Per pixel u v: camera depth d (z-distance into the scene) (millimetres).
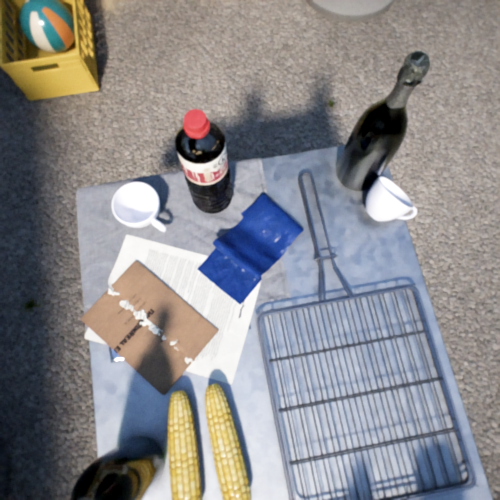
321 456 676
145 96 1742
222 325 738
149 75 1772
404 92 562
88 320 736
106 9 1874
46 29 1616
